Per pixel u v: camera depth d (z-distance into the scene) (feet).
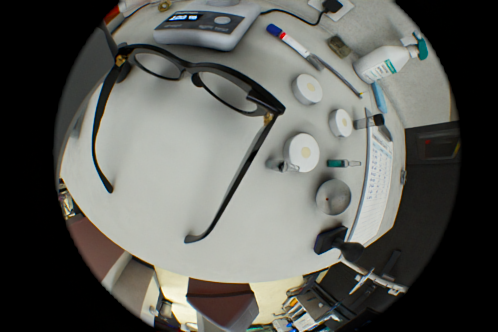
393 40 0.267
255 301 1.113
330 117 0.494
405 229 1.609
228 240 0.363
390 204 0.831
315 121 0.480
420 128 0.871
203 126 0.362
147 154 0.305
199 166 0.354
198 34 0.267
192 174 0.347
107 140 0.242
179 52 0.334
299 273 0.442
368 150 0.597
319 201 0.396
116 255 0.933
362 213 0.573
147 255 0.257
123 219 0.246
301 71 0.480
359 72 0.621
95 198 0.190
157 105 0.317
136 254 0.236
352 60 0.674
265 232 0.401
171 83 0.330
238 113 0.394
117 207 0.242
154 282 1.703
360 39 0.526
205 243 0.340
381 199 0.683
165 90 0.325
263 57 0.430
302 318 1.732
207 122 0.366
